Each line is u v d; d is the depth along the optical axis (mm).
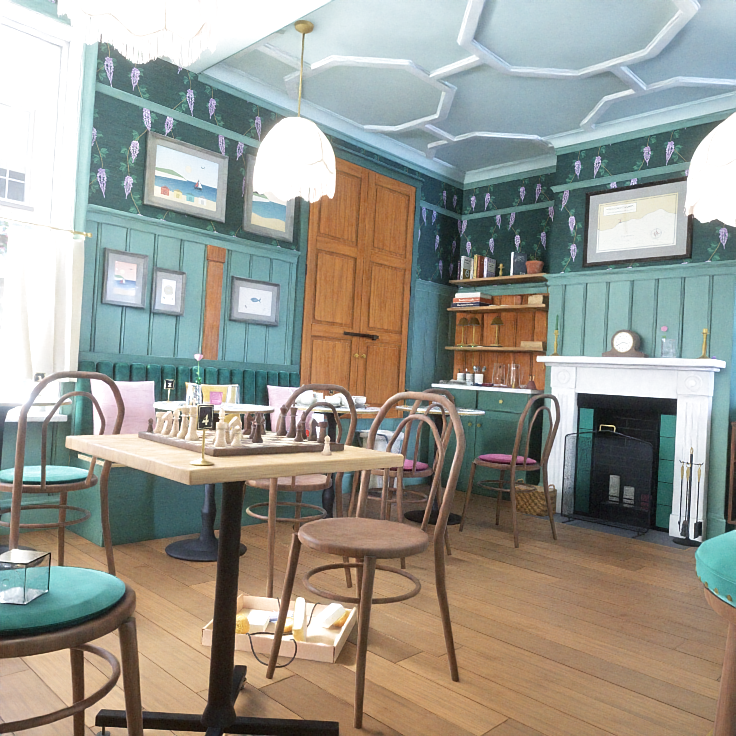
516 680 2043
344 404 3824
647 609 2781
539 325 5486
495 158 5585
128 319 3825
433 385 5713
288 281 4667
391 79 4217
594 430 4724
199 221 4140
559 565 3391
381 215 5292
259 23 3459
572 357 4672
